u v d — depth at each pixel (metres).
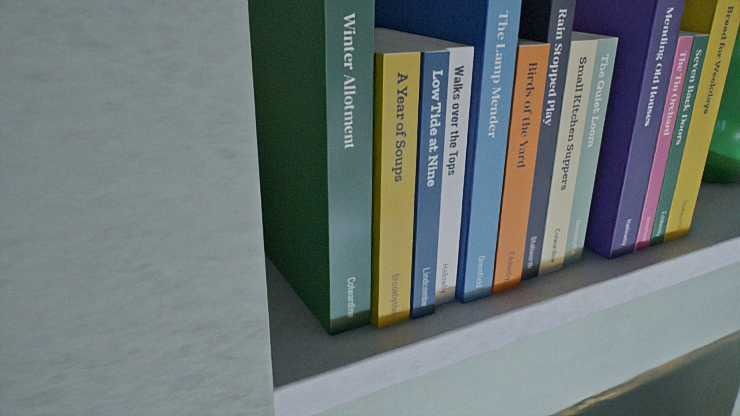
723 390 1.357
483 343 0.448
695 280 1.116
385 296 0.419
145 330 0.211
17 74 0.165
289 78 0.400
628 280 0.516
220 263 0.216
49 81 0.169
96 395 0.210
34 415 0.202
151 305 0.209
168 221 0.201
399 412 0.833
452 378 0.864
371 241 0.410
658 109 0.494
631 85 0.483
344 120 0.362
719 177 0.724
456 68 0.389
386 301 0.421
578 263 0.528
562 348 0.977
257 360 0.240
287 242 0.468
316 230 0.405
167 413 0.227
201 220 0.207
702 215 0.638
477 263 0.452
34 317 0.190
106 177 0.186
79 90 0.174
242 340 0.233
